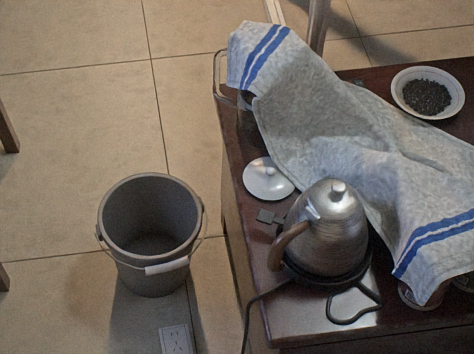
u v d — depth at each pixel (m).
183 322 1.809
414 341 1.368
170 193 1.828
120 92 2.248
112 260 1.913
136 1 2.483
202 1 2.476
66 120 2.188
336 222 1.277
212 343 1.776
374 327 1.316
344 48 2.336
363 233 1.316
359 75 1.665
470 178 1.474
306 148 1.520
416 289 1.255
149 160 2.096
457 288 1.355
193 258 1.911
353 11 2.433
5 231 1.970
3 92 2.258
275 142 1.490
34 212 2.003
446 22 2.394
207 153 2.107
